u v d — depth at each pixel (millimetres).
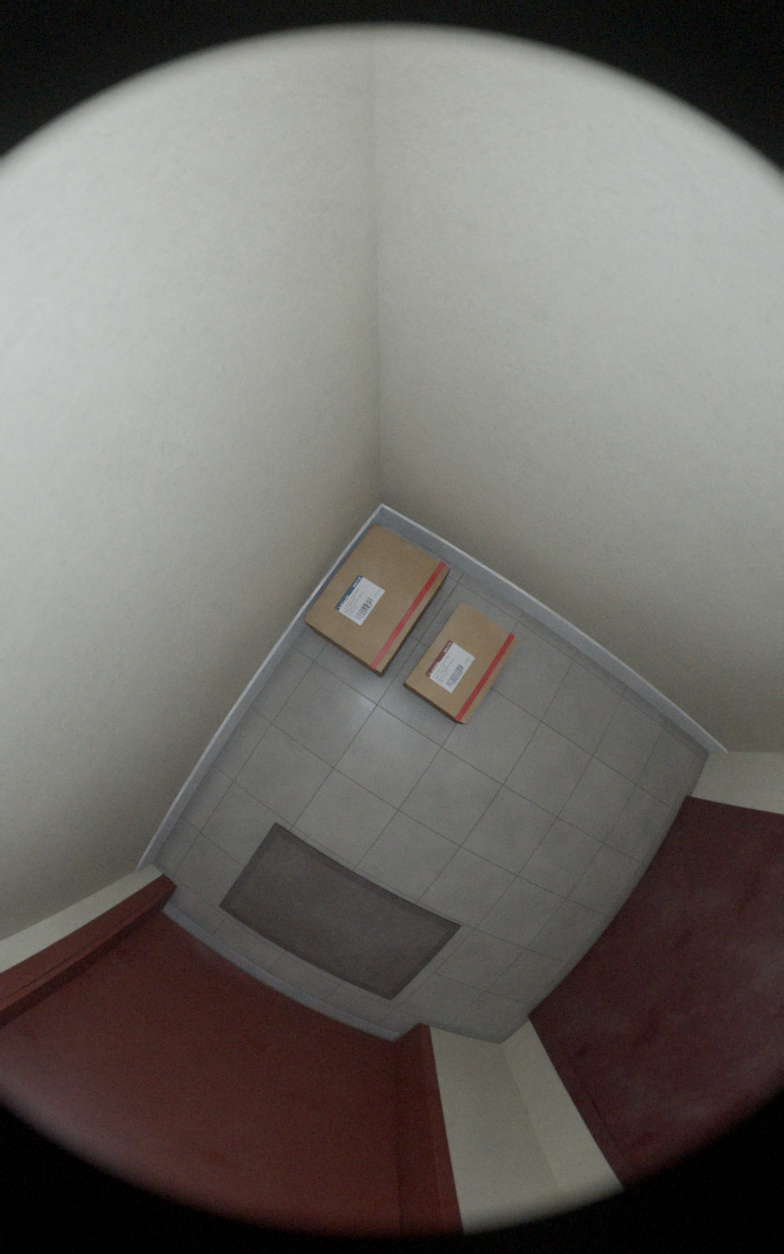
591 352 302
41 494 197
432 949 797
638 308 215
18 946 269
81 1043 208
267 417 395
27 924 327
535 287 266
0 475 152
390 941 805
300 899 833
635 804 880
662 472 376
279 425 425
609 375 313
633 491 439
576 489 517
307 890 840
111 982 431
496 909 827
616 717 937
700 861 645
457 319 364
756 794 612
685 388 256
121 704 443
